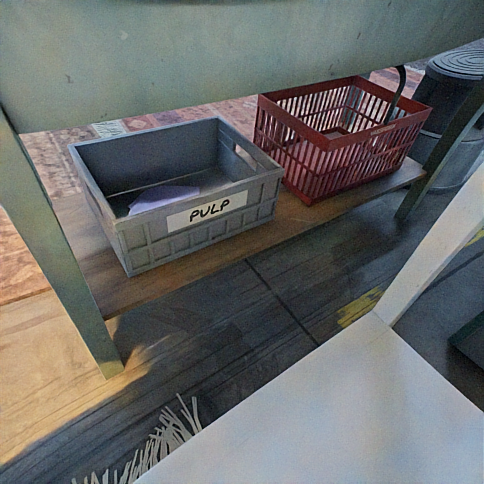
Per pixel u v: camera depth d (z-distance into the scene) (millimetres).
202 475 457
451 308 990
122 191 869
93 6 319
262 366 810
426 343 898
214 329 869
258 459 475
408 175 1084
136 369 780
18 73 320
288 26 443
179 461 465
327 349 603
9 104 330
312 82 533
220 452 476
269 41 441
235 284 978
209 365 800
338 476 472
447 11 619
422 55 657
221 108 1816
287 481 461
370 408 538
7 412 707
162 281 696
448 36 667
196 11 367
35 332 824
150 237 646
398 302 608
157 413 718
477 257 1156
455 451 514
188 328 864
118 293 666
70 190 1210
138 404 727
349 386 559
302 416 519
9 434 684
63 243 446
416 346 889
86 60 339
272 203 811
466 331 833
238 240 803
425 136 1268
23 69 320
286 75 493
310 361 584
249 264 1039
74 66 336
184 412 721
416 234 1215
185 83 411
